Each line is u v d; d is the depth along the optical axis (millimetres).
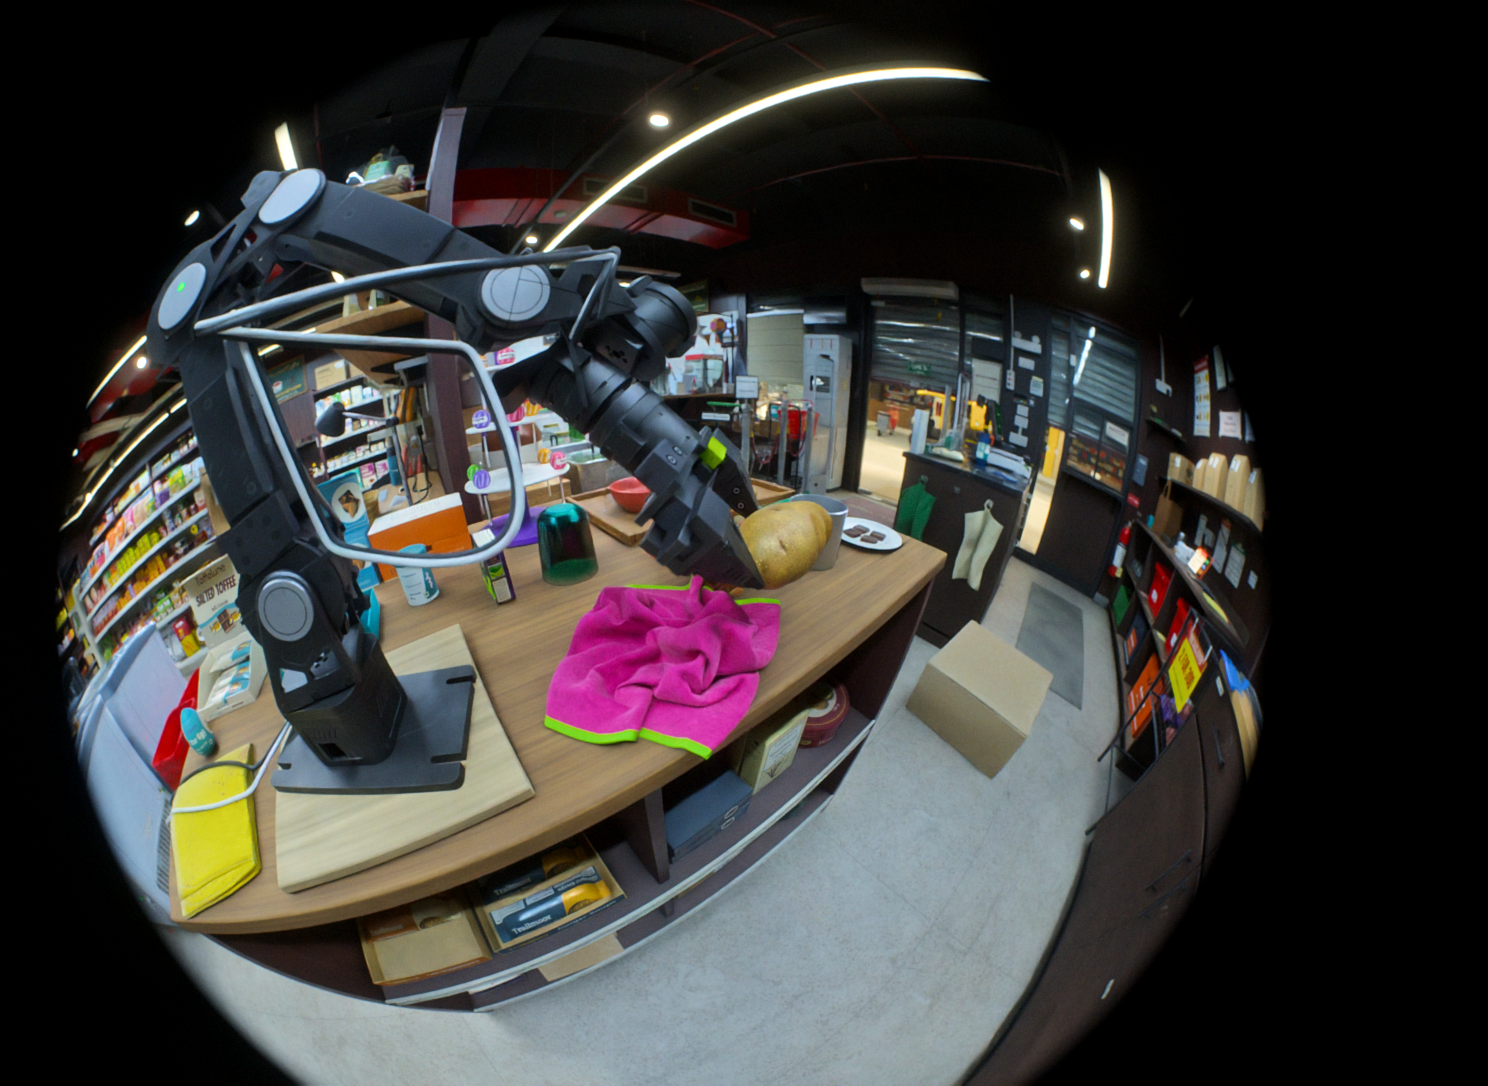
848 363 3097
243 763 179
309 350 2537
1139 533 1250
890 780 1071
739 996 559
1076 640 1489
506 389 220
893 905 700
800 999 524
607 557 542
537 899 429
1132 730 726
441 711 265
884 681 708
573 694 289
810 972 588
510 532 188
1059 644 1493
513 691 320
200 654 1395
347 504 497
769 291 3588
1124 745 712
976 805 894
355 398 3089
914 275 2137
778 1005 520
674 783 594
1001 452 1457
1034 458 2036
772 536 266
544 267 159
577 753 265
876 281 2391
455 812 200
